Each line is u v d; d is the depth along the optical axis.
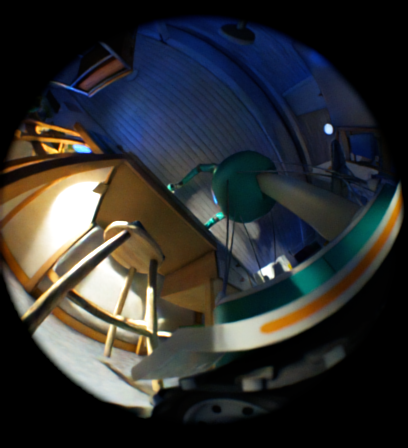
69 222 0.483
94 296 0.410
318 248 1.048
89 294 0.391
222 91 1.124
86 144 0.394
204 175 1.939
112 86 0.834
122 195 0.519
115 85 0.840
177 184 1.148
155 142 1.617
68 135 0.621
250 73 1.055
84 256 0.494
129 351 0.313
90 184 0.784
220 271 0.559
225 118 1.405
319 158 1.802
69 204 0.523
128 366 0.131
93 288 0.436
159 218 0.590
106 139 0.649
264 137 1.513
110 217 0.591
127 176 0.469
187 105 1.288
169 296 0.666
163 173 1.915
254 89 1.250
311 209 0.264
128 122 1.360
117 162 0.389
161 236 0.654
